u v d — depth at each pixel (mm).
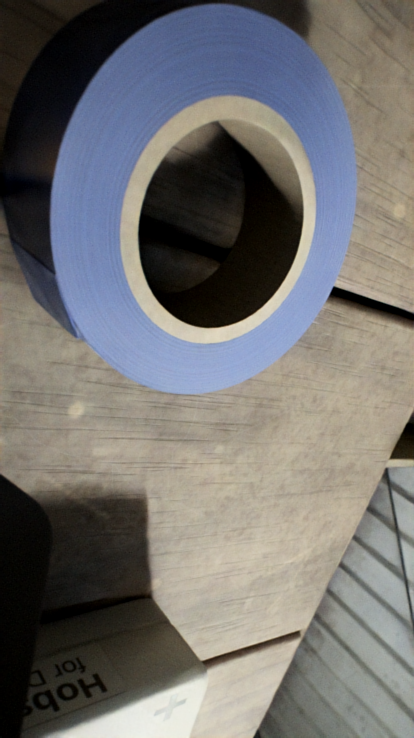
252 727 269
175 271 124
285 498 192
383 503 1796
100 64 80
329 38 119
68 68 84
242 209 126
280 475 184
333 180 113
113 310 98
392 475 1772
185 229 121
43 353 115
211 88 90
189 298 124
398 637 1766
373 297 170
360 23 122
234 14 87
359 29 122
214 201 121
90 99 80
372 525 1825
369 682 1841
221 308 121
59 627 150
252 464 172
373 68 129
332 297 160
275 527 197
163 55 83
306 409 175
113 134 84
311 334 160
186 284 127
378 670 1817
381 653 1809
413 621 1638
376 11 123
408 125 144
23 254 98
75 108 80
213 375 119
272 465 179
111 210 90
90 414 129
